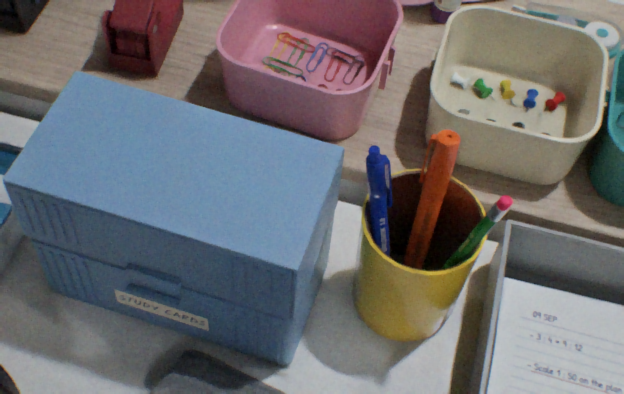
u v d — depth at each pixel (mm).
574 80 635
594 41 603
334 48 654
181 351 532
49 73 629
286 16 666
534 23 614
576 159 579
